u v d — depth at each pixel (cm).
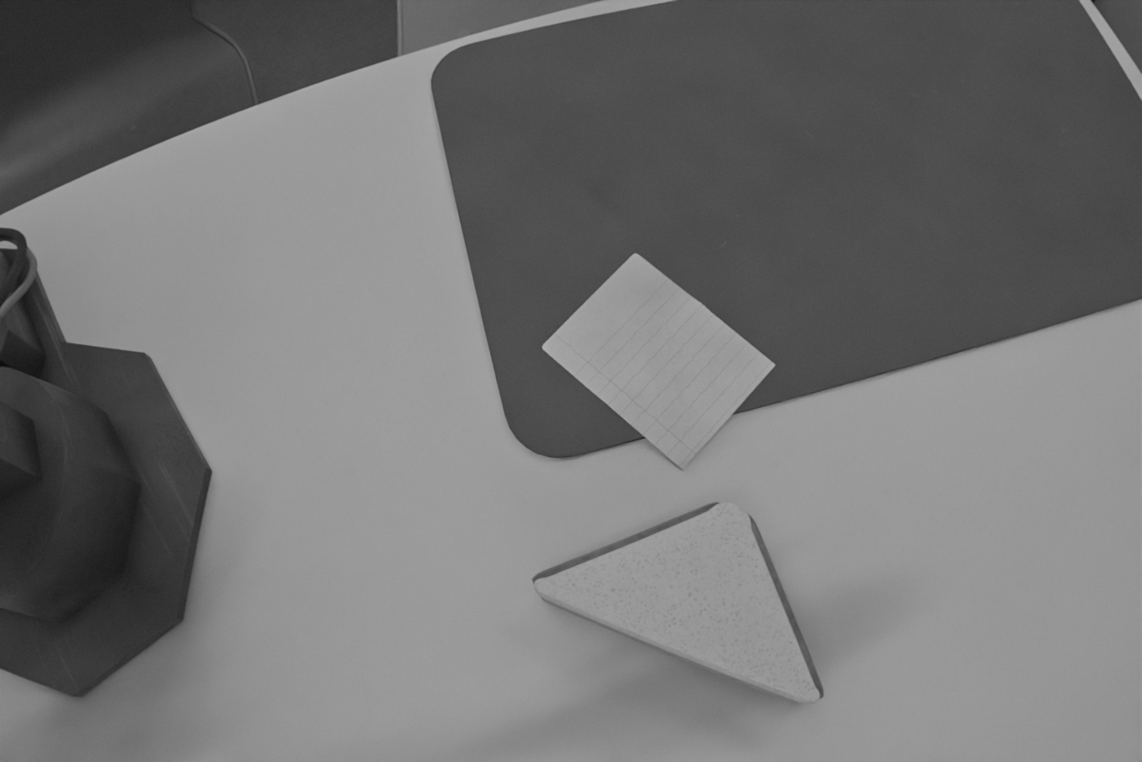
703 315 48.9
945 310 48.7
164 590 44.3
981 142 52.3
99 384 48.4
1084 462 45.8
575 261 50.3
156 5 86.3
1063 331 48.4
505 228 51.2
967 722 41.6
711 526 41.1
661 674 43.3
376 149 53.9
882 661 43.0
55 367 48.9
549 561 45.4
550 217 51.3
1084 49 55.0
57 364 49.0
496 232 51.1
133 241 52.6
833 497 45.9
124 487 44.5
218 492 47.1
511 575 45.2
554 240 50.8
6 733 42.4
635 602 40.1
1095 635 42.6
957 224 50.4
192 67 91.0
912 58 54.6
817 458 46.6
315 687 43.5
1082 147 52.2
